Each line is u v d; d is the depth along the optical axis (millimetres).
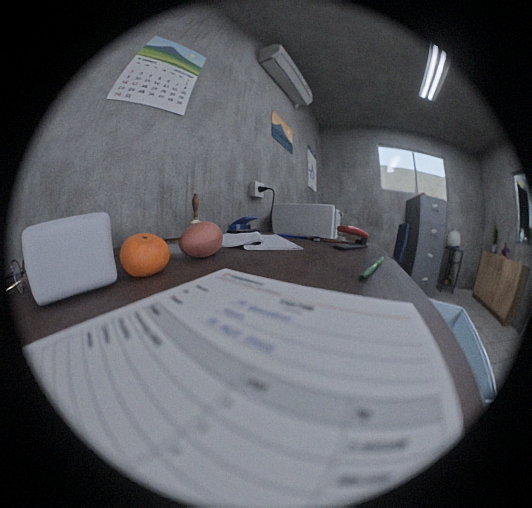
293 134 1209
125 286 109
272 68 605
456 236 1071
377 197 1944
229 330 79
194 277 154
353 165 2019
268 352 65
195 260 219
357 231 354
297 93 938
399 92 625
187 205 518
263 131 820
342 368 51
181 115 361
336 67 655
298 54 567
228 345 67
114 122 165
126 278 127
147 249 129
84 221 64
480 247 851
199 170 525
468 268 1080
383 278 159
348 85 901
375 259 256
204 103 415
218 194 642
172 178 434
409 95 571
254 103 671
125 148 246
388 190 1817
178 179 457
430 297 1243
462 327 315
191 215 543
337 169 2176
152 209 398
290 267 202
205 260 221
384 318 83
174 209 473
